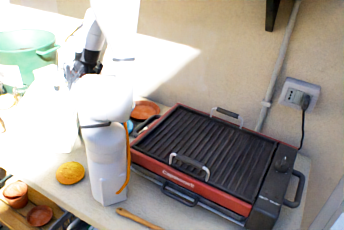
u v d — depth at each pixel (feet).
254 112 3.029
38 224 4.172
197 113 2.896
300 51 2.490
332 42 2.316
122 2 1.542
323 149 2.827
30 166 2.477
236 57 2.830
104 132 1.896
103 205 2.186
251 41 2.674
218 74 3.025
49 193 2.263
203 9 2.753
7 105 3.154
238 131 2.724
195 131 2.650
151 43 3.255
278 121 2.937
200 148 2.442
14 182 4.436
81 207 2.167
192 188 2.142
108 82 1.701
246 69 2.839
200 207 2.268
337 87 2.471
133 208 2.207
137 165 2.385
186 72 3.213
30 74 3.293
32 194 4.661
